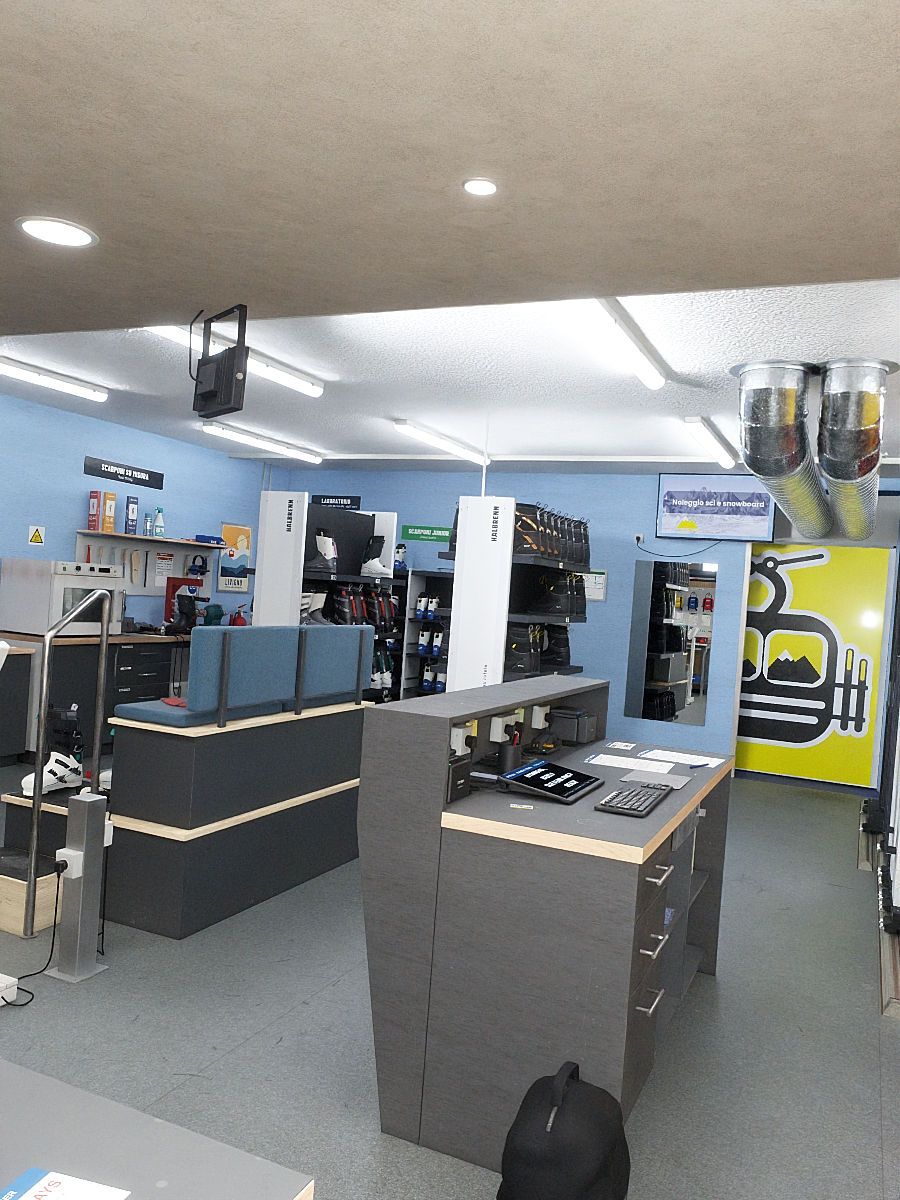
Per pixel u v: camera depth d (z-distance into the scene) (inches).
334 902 162.84
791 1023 127.83
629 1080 93.01
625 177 79.05
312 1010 121.35
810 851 222.13
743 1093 108.33
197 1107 97.48
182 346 188.83
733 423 226.08
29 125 77.46
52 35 63.96
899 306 133.88
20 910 138.40
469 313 152.28
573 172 78.82
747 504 308.16
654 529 325.15
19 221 99.14
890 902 178.75
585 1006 86.76
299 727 168.92
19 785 230.51
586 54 61.64
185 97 71.03
